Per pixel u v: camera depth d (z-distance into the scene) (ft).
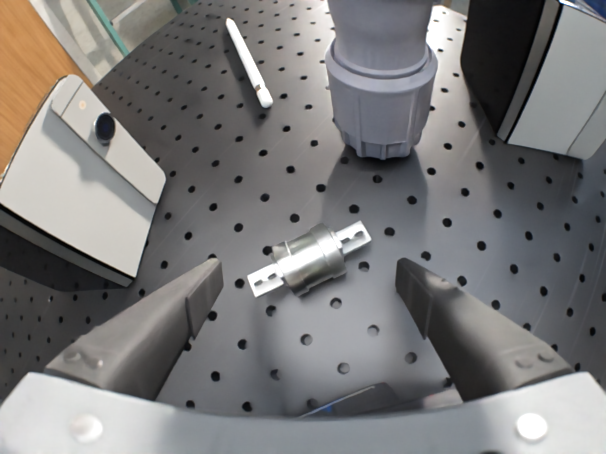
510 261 0.526
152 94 0.916
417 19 0.344
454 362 0.259
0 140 2.894
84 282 0.597
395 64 0.418
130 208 0.625
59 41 2.869
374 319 0.539
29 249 0.410
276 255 0.517
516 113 0.531
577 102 0.429
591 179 0.543
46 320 0.660
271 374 0.536
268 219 0.652
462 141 0.645
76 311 0.652
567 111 0.463
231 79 0.858
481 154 0.624
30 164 0.361
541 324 0.464
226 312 0.591
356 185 0.647
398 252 0.578
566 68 0.376
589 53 0.319
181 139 0.795
